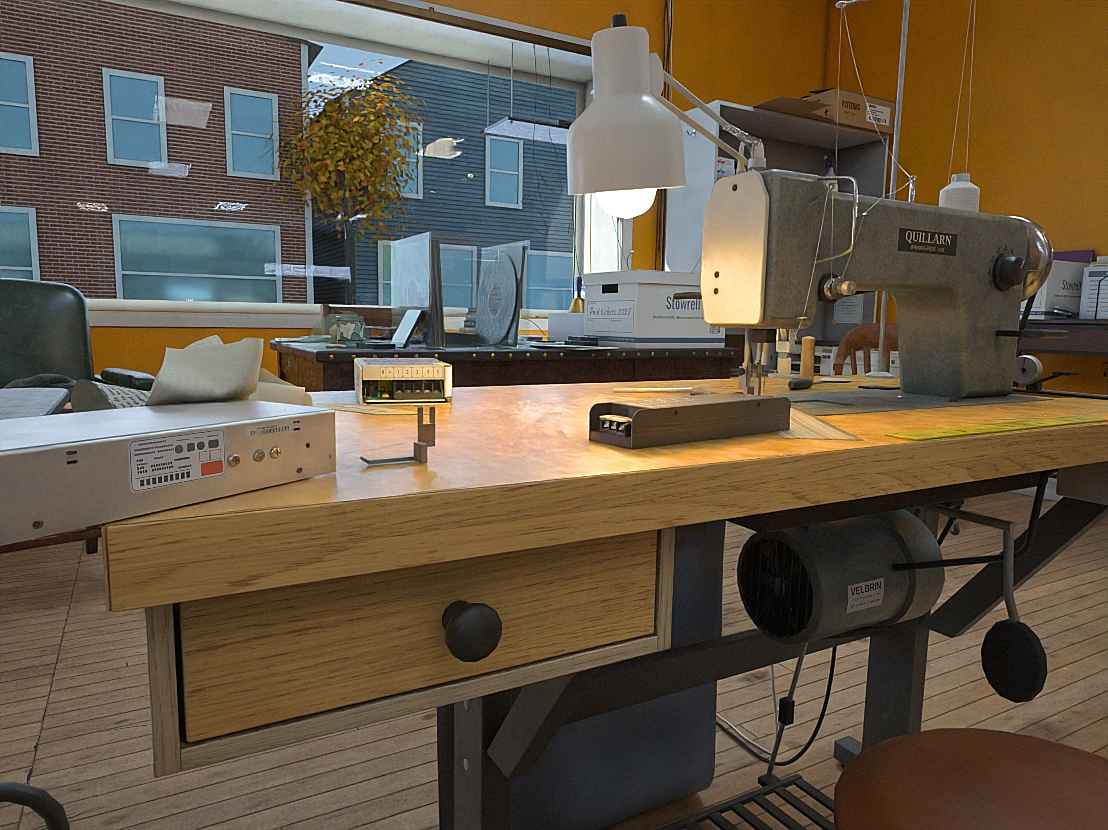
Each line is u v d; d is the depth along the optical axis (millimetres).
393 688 425
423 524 399
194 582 346
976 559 995
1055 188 3614
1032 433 681
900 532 1105
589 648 496
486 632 414
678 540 556
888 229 839
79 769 1387
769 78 4562
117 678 1734
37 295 2386
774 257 761
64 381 2195
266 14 3493
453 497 405
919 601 1098
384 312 3489
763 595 1120
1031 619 2178
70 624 2027
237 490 386
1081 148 3507
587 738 1156
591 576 484
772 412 638
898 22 4303
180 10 3391
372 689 419
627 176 648
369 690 418
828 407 830
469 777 918
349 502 378
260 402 466
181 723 397
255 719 389
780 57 4585
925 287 895
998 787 621
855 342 3488
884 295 1313
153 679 363
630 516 466
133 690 1680
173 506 356
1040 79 3650
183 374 462
